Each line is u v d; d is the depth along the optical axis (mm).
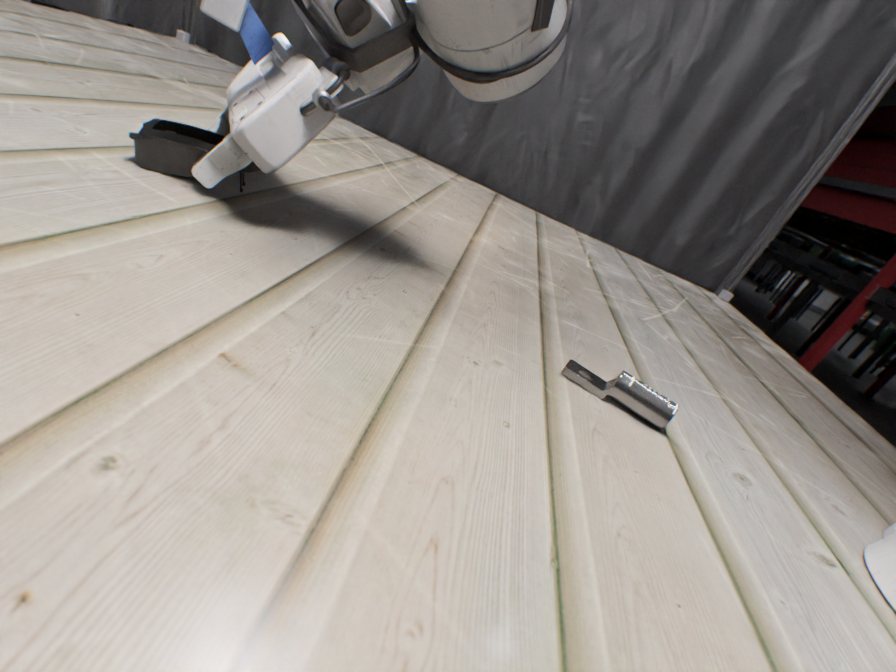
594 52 960
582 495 250
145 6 963
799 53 908
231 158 367
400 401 255
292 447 198
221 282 285
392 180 733
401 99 1050
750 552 269
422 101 1058
